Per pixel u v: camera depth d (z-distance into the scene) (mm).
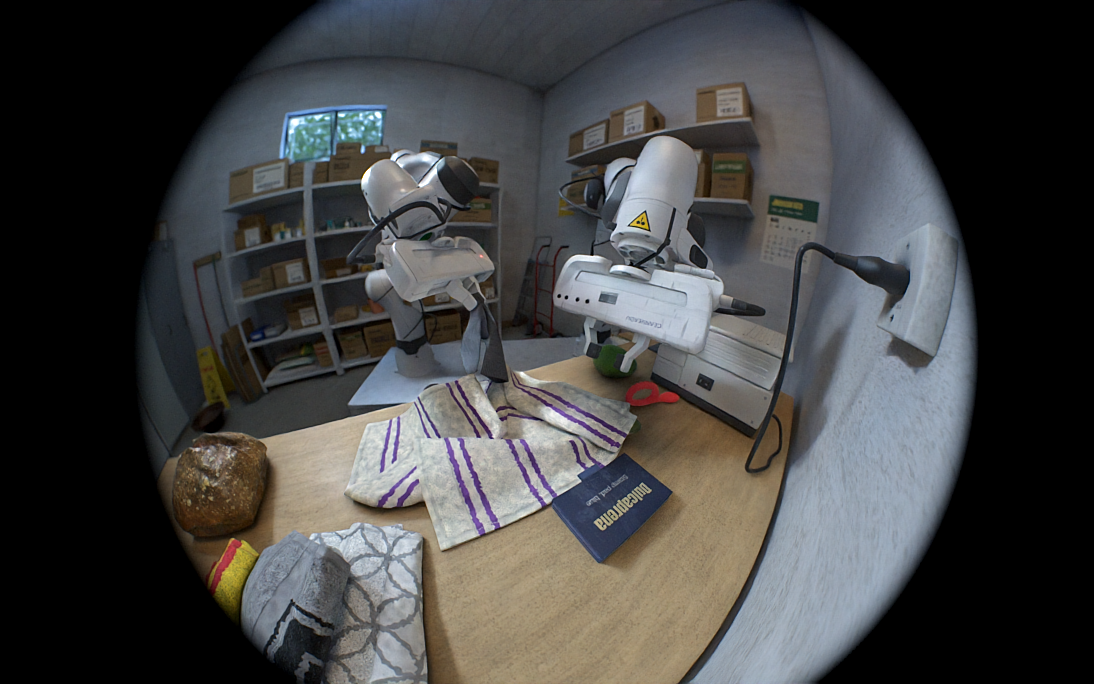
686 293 207
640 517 192
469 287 335
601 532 179
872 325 135
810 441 221
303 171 942
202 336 788
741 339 303
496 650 88
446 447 246
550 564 162
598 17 780
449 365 850
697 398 387
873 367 115
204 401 780
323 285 1670
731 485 231
